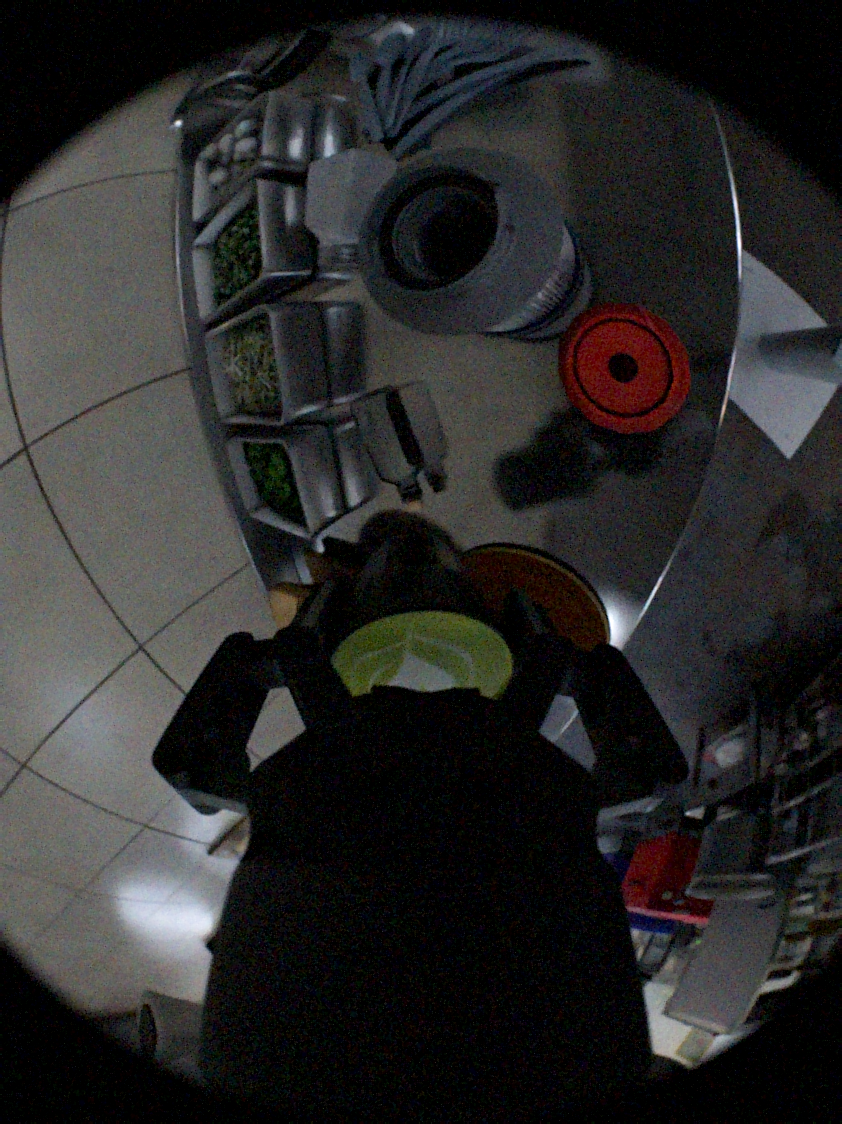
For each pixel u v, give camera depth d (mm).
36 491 160
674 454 146
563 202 85
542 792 57
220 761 63
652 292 98
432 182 68
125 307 160
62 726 215
